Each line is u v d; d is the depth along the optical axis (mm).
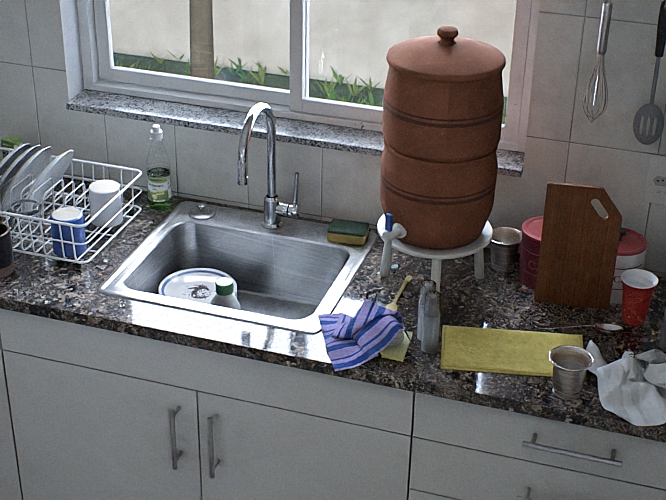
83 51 3199
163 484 2908
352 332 2572
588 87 2656
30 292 2760
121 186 3077
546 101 2775
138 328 2652
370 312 2584
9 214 2826
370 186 3022
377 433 2631
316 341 2603
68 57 3145
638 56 2661
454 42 2688
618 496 2509
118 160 3225
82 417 2889
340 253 2970
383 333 2544
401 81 2538
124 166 3228
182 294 2960
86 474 2976
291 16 2971
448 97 2501
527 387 2468
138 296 2745
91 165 3260
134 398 2808
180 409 2779
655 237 2846
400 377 2493
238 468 2807
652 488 2473
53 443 2961
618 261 2703
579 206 2624
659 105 2697
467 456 2583
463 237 2683
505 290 2801
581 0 2643
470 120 2527
